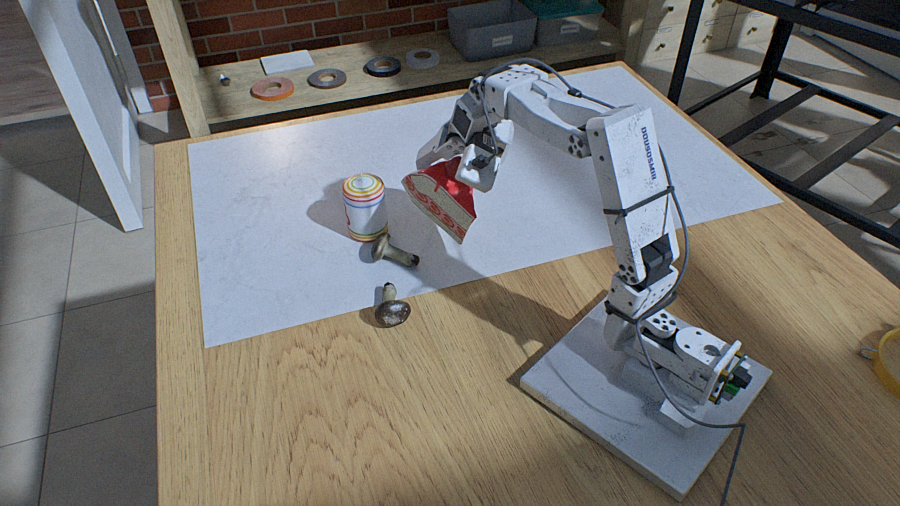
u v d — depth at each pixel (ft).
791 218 2.680
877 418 1.970
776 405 2.009
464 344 2.207
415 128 3.239
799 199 7.548
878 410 1.991
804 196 6.933
